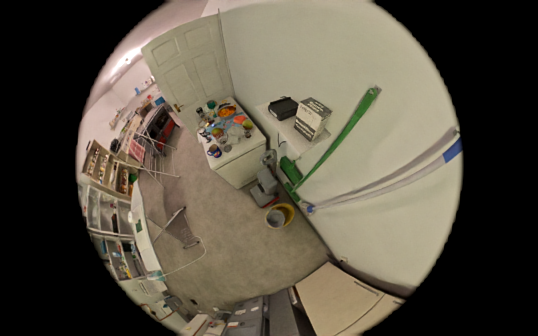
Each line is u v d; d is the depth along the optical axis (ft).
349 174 1.435
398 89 0.351
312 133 1.206
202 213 4.709
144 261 1.104
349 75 0.705
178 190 5.168
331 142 1.499
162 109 5.141
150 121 4.256
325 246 4.004
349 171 1.412
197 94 3.657
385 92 0.487
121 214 2.450
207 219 4.594
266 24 0.857
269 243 4.205
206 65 2.831
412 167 0.482
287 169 3.289
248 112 4.301
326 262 3.500
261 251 4.029
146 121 4.281
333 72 0.833
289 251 4.013
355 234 1.751
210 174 5.652
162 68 1.749
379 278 0.906
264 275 3.454
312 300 1.660
